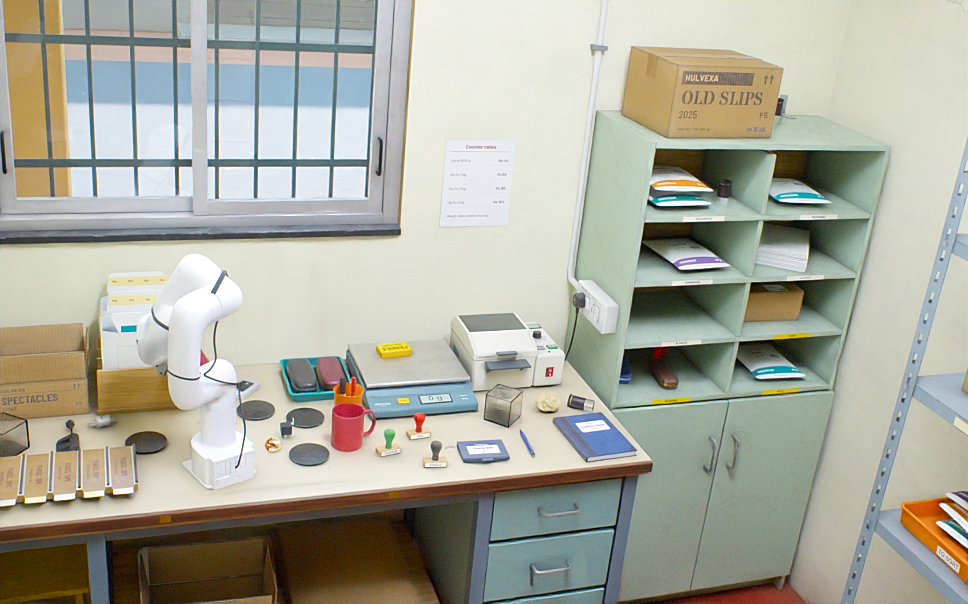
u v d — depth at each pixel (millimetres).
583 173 3107
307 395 2814
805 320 3268
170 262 2822
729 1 3069
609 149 2979
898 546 2438
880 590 3185
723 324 3160
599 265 3072
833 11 3199
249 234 2847
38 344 2696
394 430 2611
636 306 3237
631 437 2824
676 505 3257
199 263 2297
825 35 3223
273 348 3022
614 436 2787
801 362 3431
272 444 2603
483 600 2754
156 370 2507
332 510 2484
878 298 3147
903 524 2488
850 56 3221
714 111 2826
